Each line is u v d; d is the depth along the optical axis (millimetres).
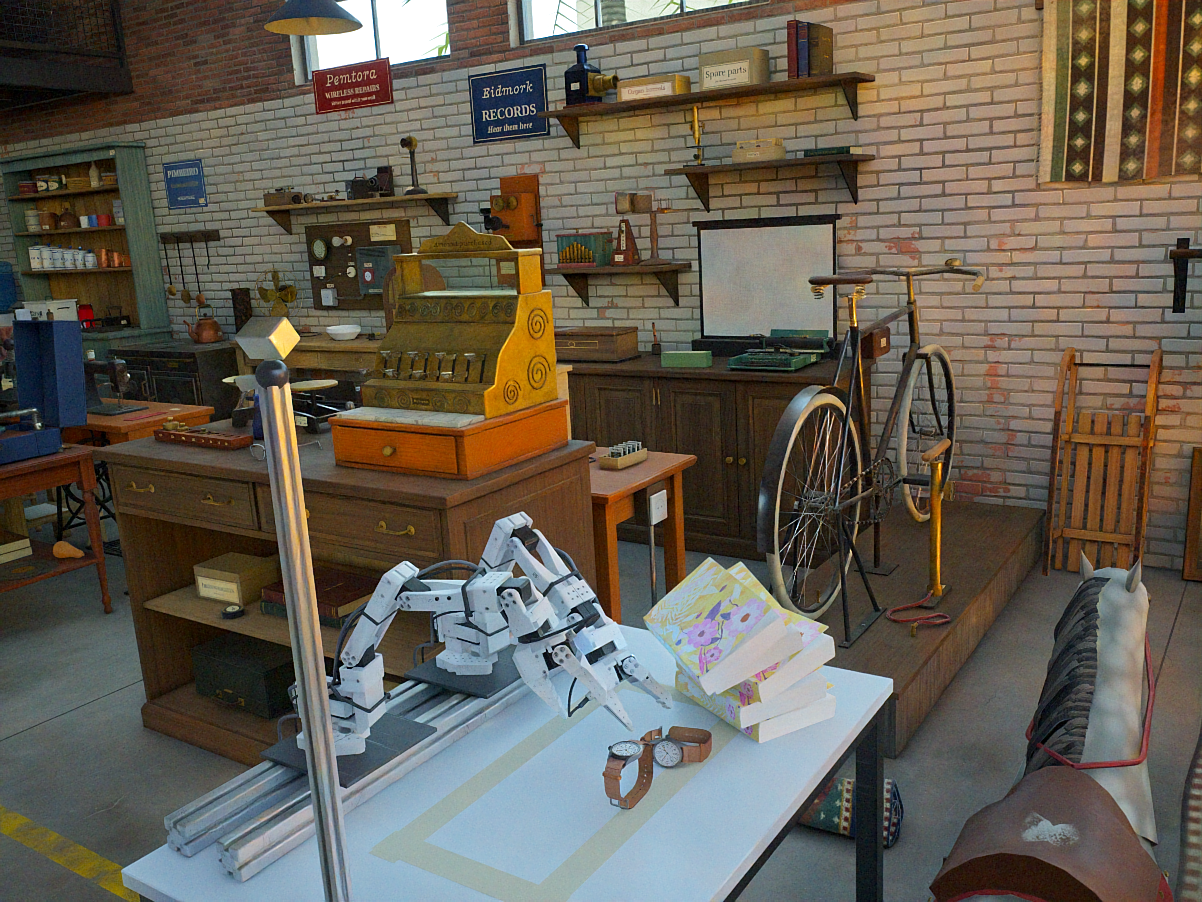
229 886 1123
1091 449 4079
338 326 5990
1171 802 2502
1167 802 2503
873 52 4209
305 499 2552
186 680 3272
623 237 4865
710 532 4497
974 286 3378
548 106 5118
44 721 3274
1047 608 3708
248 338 875
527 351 2544
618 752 1220
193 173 6719
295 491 916
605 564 2899
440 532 2316
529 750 1374
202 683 3166
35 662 3747
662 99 4530
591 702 1500
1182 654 3285
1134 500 4030
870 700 1458
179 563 3218
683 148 4771
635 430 4603
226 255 6729
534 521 2563
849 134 4336
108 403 4684
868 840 1553
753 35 4470
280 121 6186
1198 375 3818
